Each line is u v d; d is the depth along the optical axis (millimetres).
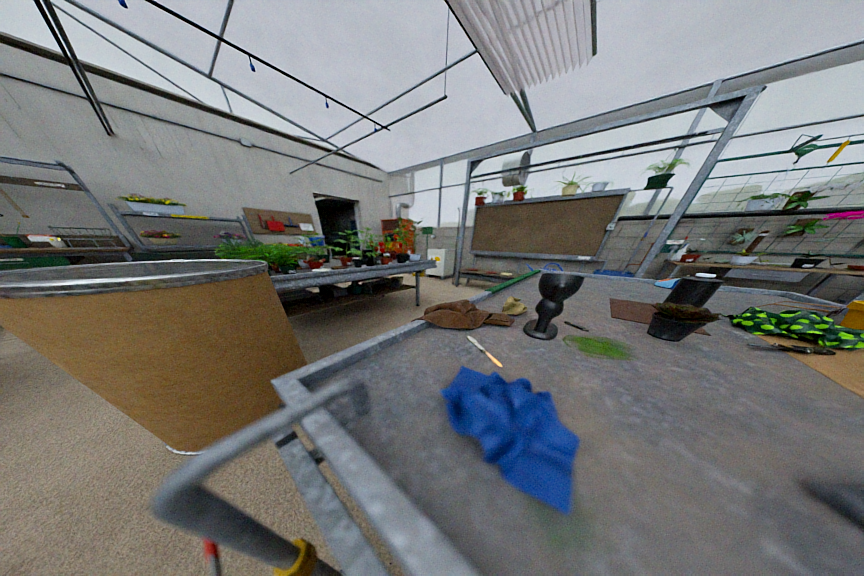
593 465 224
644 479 212
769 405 314
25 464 706
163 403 601
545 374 378
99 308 446
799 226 1828
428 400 311
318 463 311
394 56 1997
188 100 2390
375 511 164
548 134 2737
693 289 695
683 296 719
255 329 700
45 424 855
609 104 2266
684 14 1469
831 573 153
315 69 2236
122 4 854
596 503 192
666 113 1680
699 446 248
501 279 3014
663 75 1899
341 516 232
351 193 4194
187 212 2672
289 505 610
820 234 1832
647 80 1961
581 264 2926
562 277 455
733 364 421
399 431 260
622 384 355
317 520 229
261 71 2341
